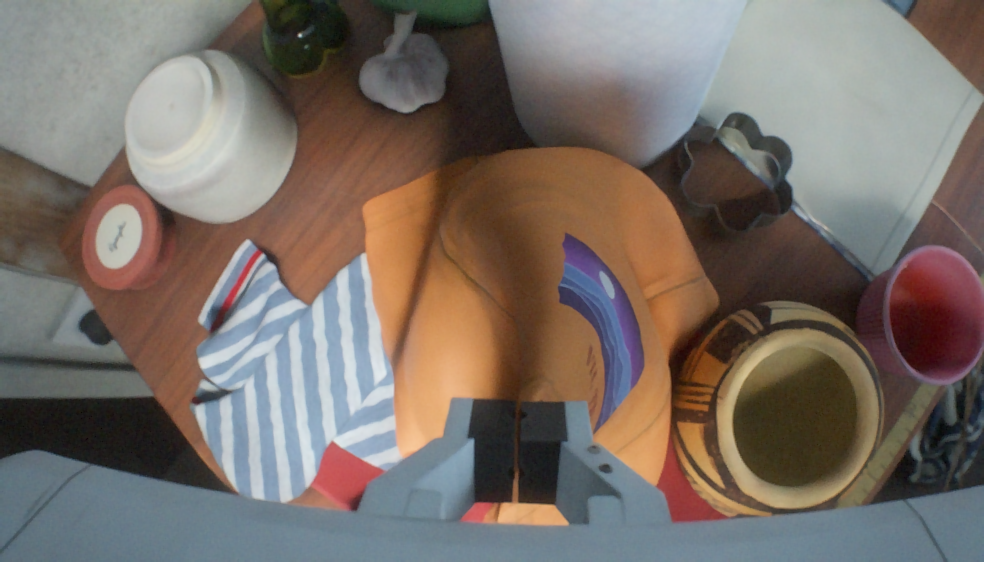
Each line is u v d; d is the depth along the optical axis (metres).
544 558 0.069
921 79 0.334
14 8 0.260
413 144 0.365
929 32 0.341
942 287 0.276
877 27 0.343
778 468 0.290
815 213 0.327
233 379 0.345
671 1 0.173
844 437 0.275
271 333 0.350
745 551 0.068
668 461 0.313
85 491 0.072
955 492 0.073
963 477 0.530
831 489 0.230
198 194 0.318
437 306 0.252
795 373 0.302
